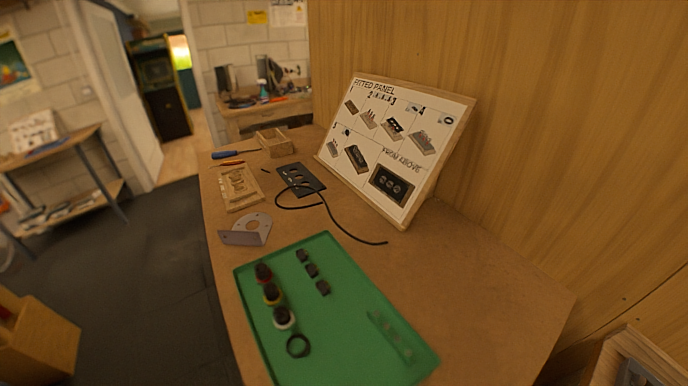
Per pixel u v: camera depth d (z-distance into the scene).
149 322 1.093
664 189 0.209
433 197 0.629
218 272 0.418
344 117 0.709
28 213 1.238
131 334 1.015
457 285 0.404
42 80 1.122
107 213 1.883
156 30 3.779
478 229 0.525
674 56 0.152
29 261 1.282
